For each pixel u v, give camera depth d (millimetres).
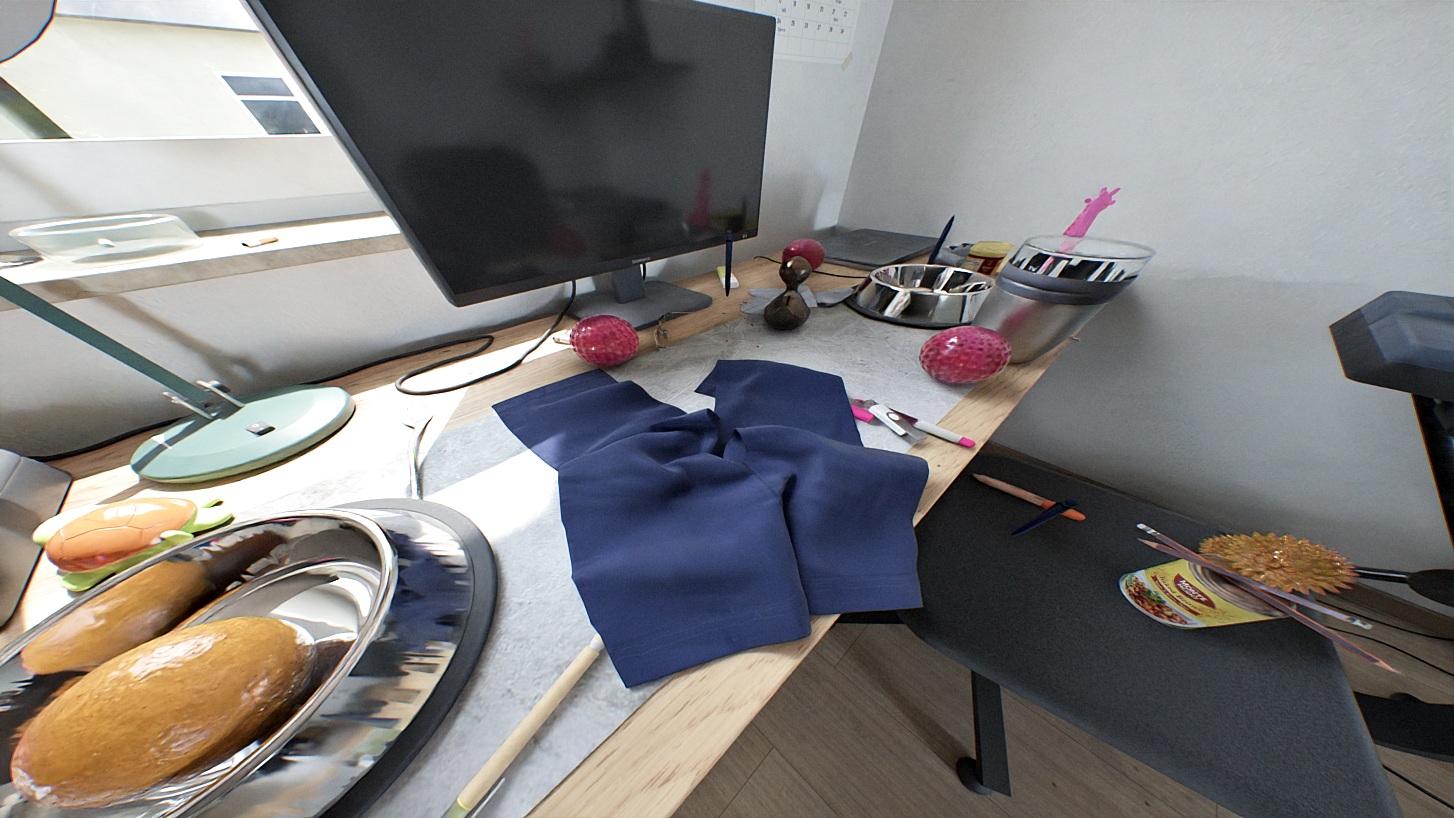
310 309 460
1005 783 562
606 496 294
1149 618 437
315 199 532
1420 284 557
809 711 689
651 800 169
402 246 459
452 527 277
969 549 513
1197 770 339
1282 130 555
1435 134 488
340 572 255
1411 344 414
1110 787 602
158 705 146
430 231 373
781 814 586
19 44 125
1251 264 648
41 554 279
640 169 472
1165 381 820
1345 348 497
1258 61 536
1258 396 739
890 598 238
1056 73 662
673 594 232
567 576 255
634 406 406
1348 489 735
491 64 328
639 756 181
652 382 451
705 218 587
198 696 152
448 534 266
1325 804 316
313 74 272
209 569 234
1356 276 588
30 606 248
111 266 348
